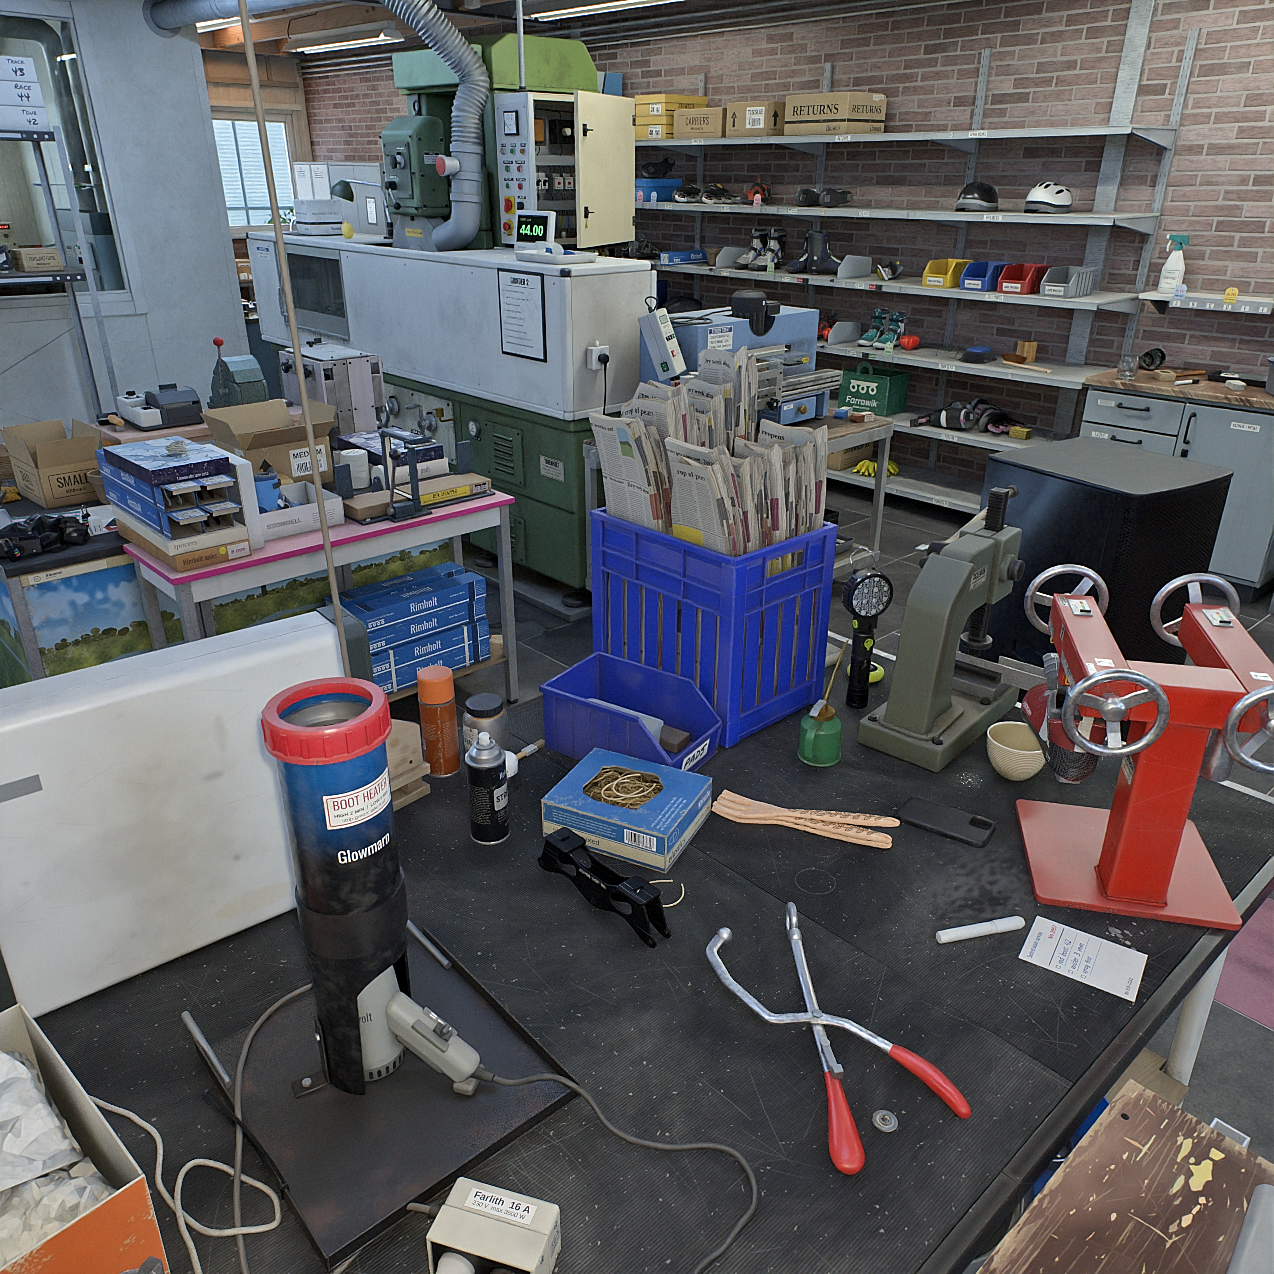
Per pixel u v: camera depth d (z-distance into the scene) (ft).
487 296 14.076
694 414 6.322
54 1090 3.787
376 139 31.193
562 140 15.741
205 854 4.572
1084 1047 4.254
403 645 11.197
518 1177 3.694
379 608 10.863
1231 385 14.825
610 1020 4.363
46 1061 3.715
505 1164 3.741
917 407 19.992
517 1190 3.648
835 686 7.185
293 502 10.315
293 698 3.533
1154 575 8.534
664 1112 3.945
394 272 15.612
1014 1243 3.454
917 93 18.415
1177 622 5.529
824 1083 4.073
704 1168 3.729
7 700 4.031
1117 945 4.805
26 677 10.101
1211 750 4.990
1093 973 4.637
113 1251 3.129
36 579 9.431
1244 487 14.626
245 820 4.639
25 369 19.620
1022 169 17.445
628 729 5.927
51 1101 3.614
